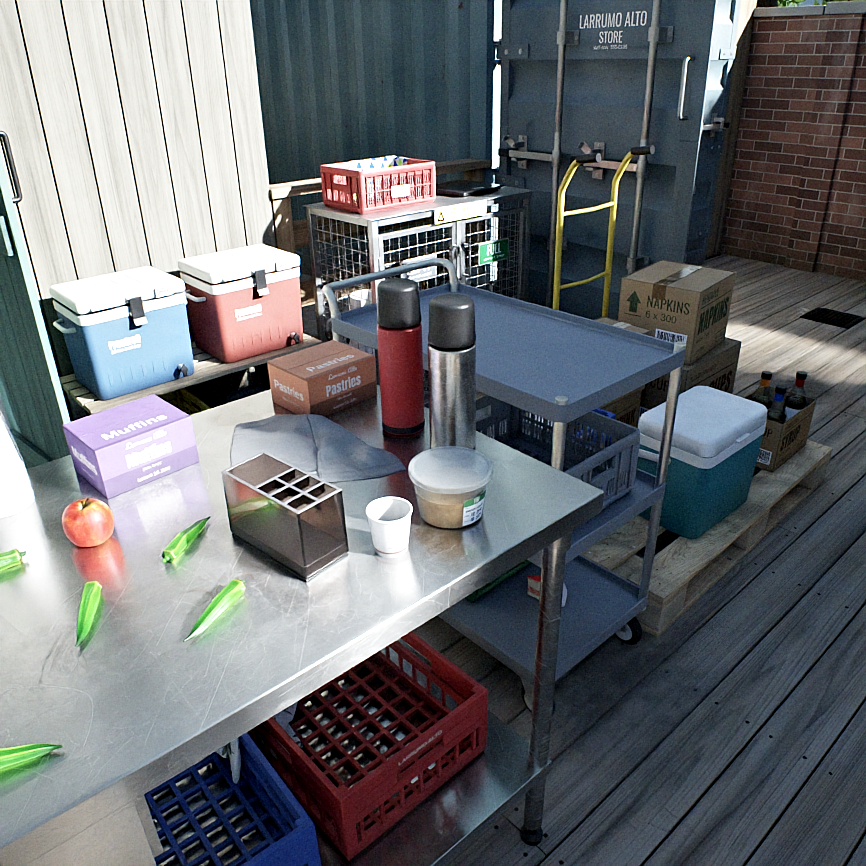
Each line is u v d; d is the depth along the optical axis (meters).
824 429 3.102
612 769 1.634
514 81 3.581
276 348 2.899
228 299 2.681
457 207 3.082
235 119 2.861
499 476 1.140
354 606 0.874
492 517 1.038
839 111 4.861
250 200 3.023
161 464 1.150
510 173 3.795
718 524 2.240
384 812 1.228
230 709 0.735
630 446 1.679
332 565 0.944
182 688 0.761
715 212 5.638
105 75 2.494
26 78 2.337
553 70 3.369
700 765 1.635
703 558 2.090
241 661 0.795
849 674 1.862
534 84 3.486
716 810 1.532
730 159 5.528
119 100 2.553
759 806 1.536
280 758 1.293
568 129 3.372
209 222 2.936
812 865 1.412
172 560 0.953
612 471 1.659
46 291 2.607
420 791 1.288
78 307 2.324
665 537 2.429
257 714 0.756
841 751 1.651
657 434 2.130
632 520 2.271
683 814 1.529
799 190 5.236
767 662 1.912
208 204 2.907
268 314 2.818
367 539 0.997
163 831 1.242
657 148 3.028
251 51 2.809
